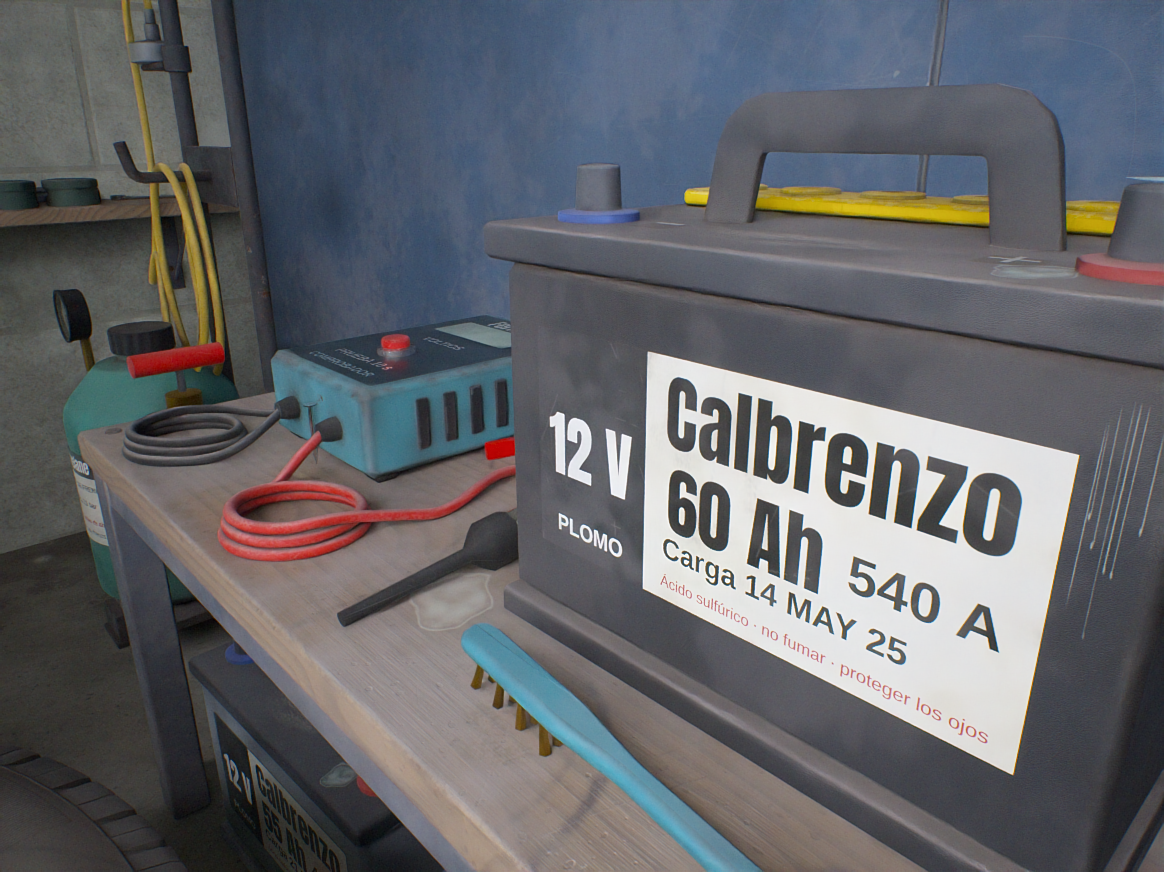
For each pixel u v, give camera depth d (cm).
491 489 51.2
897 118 26.1
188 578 49.2
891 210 31.5
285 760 53.5
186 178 87.3
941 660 22.9
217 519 47.4
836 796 26.3
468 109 80.1
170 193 119.2
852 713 25.6
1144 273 18.8
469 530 41.6
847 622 24.9
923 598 22.9
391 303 99.4
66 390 116.6
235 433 57.6
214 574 42.6
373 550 43.9
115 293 117.7
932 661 23.2
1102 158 42.7
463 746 29.9
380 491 51.0
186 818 71.3
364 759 34.5
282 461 55.7
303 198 110.2
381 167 94.1
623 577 32.0
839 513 24.2
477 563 41.1
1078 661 20.3
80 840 30.2
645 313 28.0
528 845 25.7
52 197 102.0
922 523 22.4
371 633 36.6
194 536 45.5
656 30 61.5
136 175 86.1
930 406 21.5
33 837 30.0
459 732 30.6
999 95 23.9
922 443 21.9
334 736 36.5
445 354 57.2
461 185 83.7
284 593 39.8
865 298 21.6
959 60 46.6
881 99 26.4
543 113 72.5
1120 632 19.4
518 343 33.4
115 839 30.7
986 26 45.2
